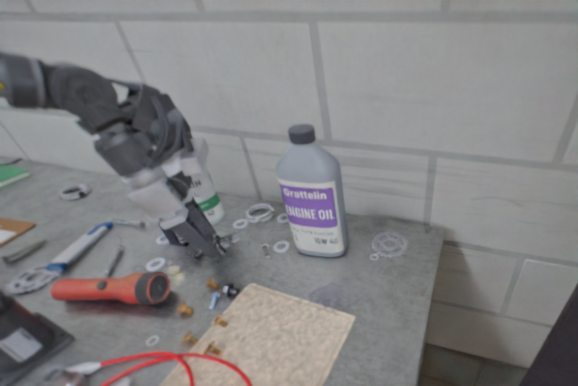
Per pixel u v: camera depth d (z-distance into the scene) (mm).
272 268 543
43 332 424
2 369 397
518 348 816
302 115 583
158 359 411
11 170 833
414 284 507
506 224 598
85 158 859
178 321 462
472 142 521
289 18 487
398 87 502
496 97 470
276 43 516
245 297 489
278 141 636
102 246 601
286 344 424
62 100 349
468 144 525
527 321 746
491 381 950
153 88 418
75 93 356
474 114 493
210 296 498
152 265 556
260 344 425
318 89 544
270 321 454
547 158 502
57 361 417
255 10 494
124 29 582
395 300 482
